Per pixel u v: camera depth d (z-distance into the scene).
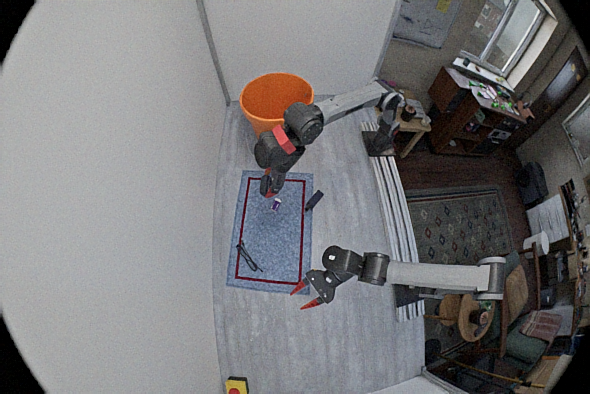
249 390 0.487
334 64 0.843
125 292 0.239
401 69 1.401
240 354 0.548
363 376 0.512
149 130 0.359
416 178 1.766
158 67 0.359
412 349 0.542
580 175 0.712
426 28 0.989
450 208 1.637
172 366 0.291
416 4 0.833
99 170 0.216
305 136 0.392
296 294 0.642
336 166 0.846
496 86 1.242
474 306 0.821
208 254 0.659
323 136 0.908
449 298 1.120
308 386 0.502
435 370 1.031
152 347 0.257
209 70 0.705
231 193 0.791
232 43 0.692
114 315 0.195
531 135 1.639
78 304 0.130
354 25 0.648
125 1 0.175
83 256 0.165
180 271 0.452
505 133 1.368
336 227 0.743
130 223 0.290
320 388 0.497
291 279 0.663
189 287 0.482
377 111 1.425
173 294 0.395
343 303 0.632
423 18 0.920
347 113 0.434
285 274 0.670
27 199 0.078
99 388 0.089
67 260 0.133
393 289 0.647
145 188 0.348
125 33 0.214
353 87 0.979
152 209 0.369
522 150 1.892
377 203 0.782
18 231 0.059
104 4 0.129
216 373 0.481
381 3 0.538
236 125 0.931
